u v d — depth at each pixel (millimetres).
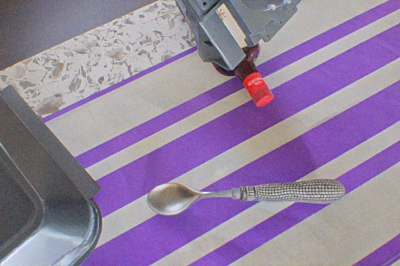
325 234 356
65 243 304
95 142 408
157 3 493
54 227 296
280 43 455
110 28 478
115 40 469
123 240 362
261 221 364
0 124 342
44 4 1748
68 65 456
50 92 440
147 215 371
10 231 290
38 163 330
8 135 336
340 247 351
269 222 363
